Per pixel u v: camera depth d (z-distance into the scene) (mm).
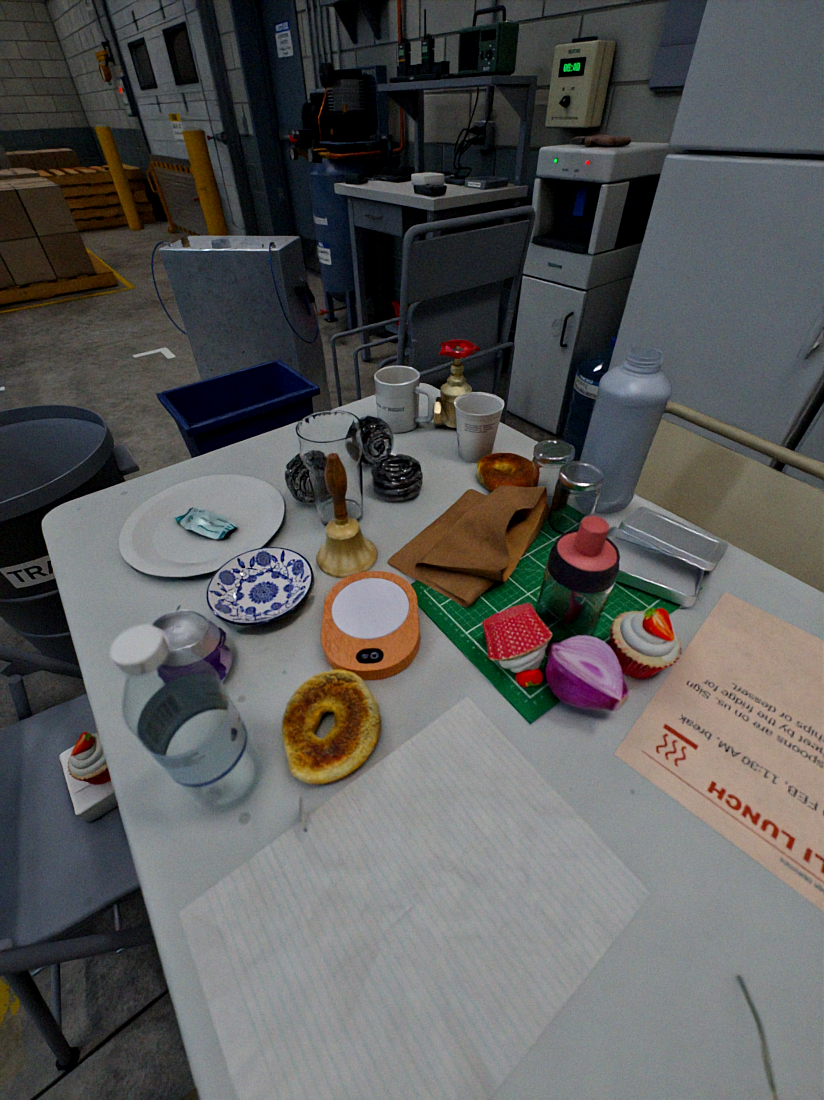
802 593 581
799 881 370
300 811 385
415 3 2362
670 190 1288
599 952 342
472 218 1228
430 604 580
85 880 637
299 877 380
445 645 539
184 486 755
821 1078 296
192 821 412
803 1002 321
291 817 413
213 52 3832
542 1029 315
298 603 553
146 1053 822
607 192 1637
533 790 423
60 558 661
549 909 361
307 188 4129
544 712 475
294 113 3832
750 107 1096
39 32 7358
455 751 451
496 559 614
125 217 6743
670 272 1373
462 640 541
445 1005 324
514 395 2372
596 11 1790
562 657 471
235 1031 318
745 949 342
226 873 384
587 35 1842
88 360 3136
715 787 421
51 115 7880
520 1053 307
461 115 2420
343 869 383
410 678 509
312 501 725
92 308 3971
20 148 7870
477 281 1380
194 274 1738
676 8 1583
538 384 2222
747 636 537
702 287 1324
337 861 387
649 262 1406
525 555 639
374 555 639
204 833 405
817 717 466
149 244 5826
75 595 609
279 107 3959
